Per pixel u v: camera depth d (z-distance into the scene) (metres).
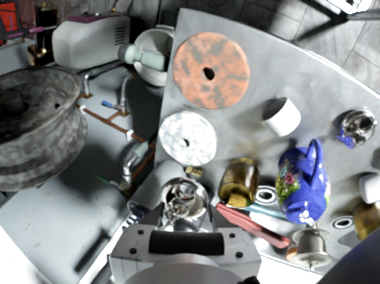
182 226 0.379
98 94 0.913
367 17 0.457
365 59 0.722
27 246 0.327
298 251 0.301
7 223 0.343
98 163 0.599
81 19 0.755
